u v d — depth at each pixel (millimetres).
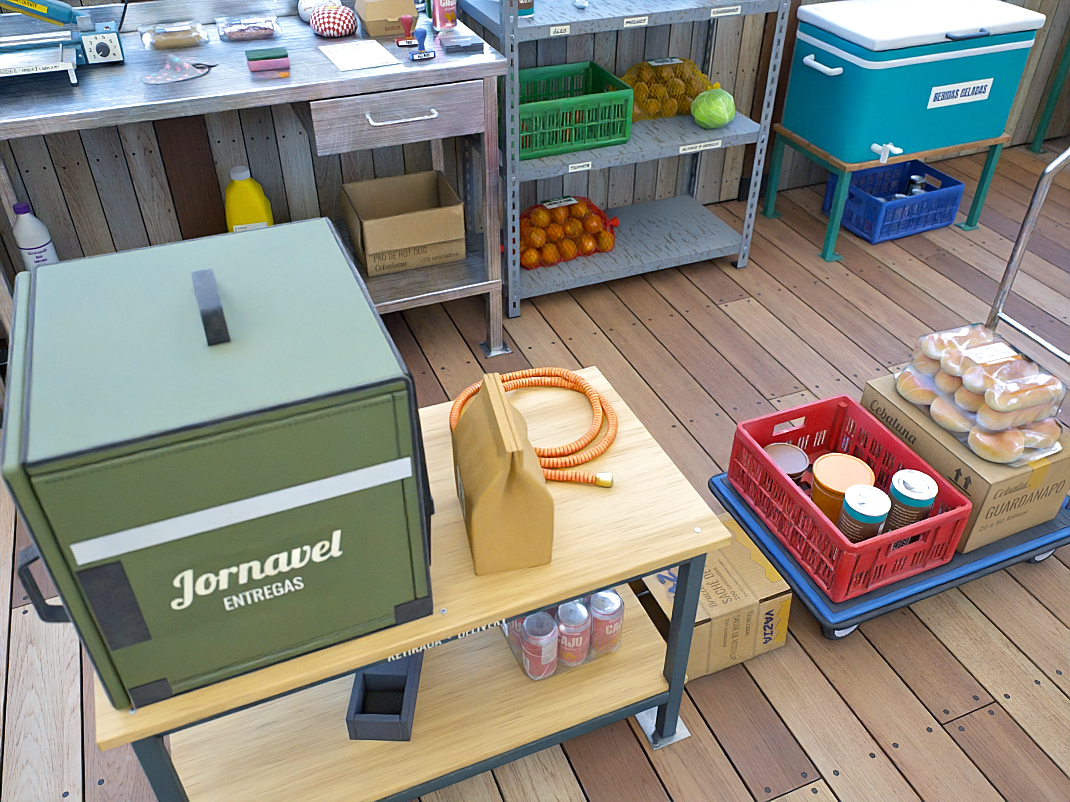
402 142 2236
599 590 1365
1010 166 3890
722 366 2697
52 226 2650
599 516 1424
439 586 1310
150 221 2752
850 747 1709
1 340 2792
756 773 1666
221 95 2007
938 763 1684
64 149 2545
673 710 1671
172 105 1979
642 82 2900
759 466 1920
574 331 2844
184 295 1147
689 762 1683
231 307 1125
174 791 1244
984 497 1789
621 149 2740
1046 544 1930
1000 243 3328
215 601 1094
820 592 1806
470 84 2219
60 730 1730
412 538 1165
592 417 1623
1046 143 4100
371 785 1466
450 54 2241
